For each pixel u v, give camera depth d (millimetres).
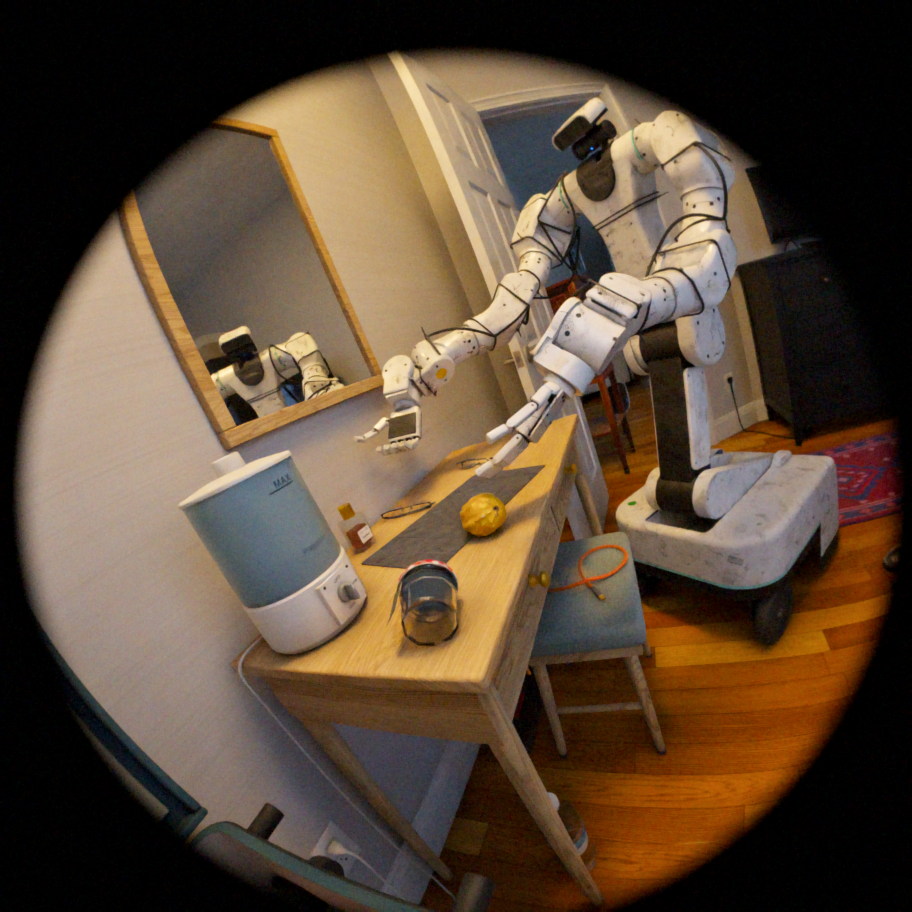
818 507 981
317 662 467
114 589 453
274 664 498
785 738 749
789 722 777
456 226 1724
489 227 1291
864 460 1466
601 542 1008
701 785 756
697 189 632
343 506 735
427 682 375
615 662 1179
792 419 1795
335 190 1058
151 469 527
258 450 696
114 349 500
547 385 542
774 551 878
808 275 1492
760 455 1204
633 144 703
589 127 740
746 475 1055
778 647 969
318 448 825
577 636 756
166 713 470
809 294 1527
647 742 907
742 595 945
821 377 1655
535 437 580
